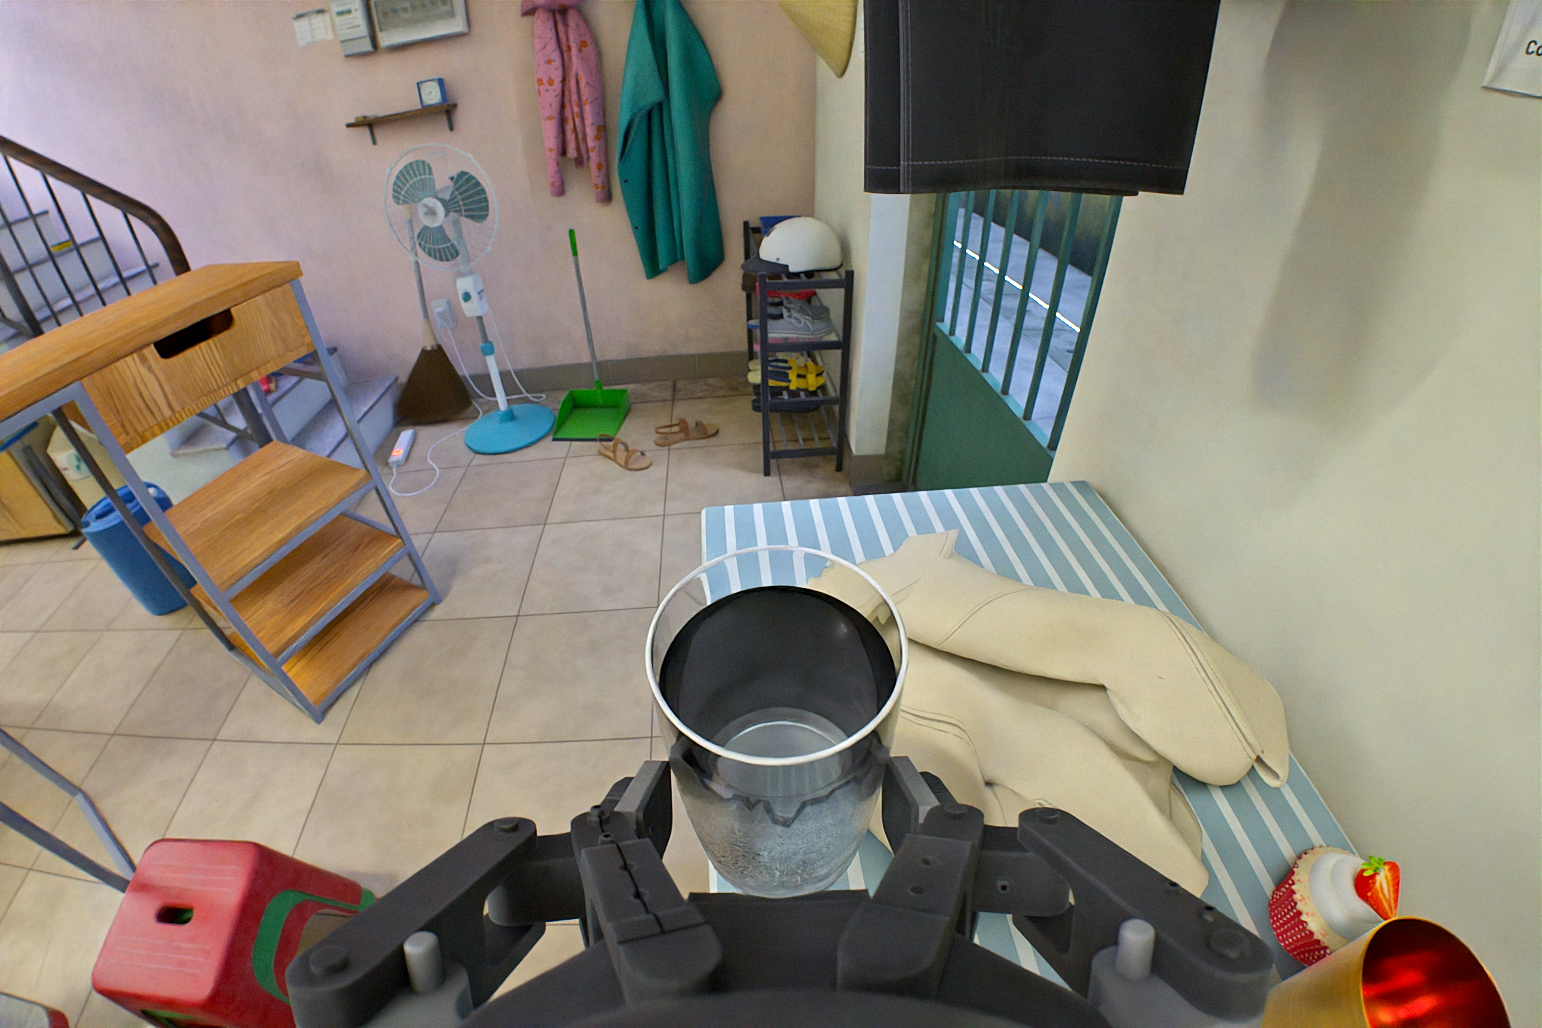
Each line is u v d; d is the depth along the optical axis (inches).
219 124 66.67
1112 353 22.56
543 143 77.96
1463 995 5.82
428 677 54.38
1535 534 7.85
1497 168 7.56
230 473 51.18
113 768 42.69
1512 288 7.80
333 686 50.52
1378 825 11.21
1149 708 11.82
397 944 2.66
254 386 52.08
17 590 61.70
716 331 100.17
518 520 74.06
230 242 77.79
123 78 58.67
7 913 30.00
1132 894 3.05
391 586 60.94
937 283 59.90
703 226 84.88
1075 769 10.41
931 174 10.02
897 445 75.56
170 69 60.03
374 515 75.40
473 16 65.58
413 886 3.26
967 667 15.49
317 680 50.43
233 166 70.88
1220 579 17.51
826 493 77.54
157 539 42.75
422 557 68.51
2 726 44.07
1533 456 7.82
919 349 67.03
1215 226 15.98
